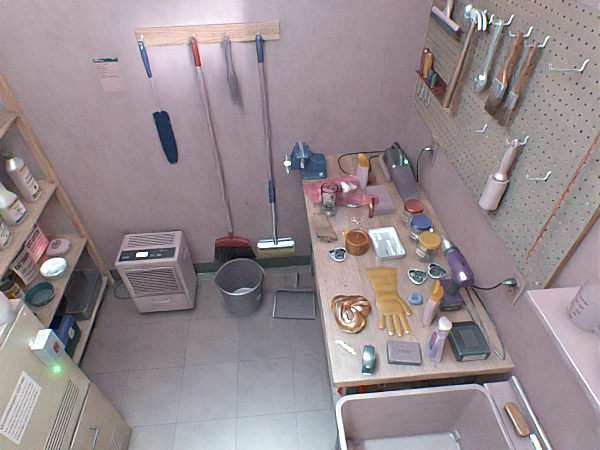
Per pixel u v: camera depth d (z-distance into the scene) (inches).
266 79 71.08
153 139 77.53
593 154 32.87
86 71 67.63
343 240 64.14
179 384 83.55
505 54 44.03
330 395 81.08
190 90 71.36
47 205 86.54
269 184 81.51
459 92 55.35
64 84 68.84
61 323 82.93
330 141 81.05
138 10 61.88
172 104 72.91
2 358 43.24
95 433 62.17
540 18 38.02
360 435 53.97
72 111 72.31
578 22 33.45
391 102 76.13
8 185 80.08
